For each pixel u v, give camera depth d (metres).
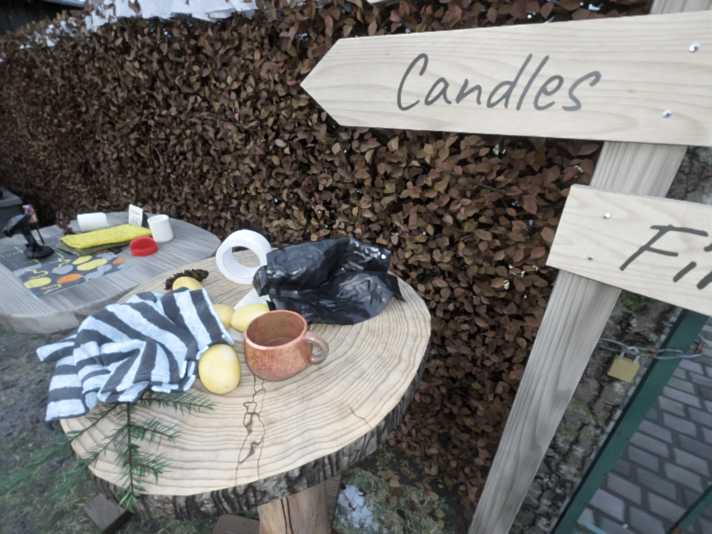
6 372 1.845
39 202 3.432
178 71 1.344
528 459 0.669
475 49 0.414
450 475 1.361
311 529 0.832
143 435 0.367
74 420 0.410
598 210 0.424
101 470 0.356
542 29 0.375
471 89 0.433
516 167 0.749
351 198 1.032
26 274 0.807
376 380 0.472
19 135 2.996
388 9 0.950
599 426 0.782
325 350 0.458
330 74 0.520
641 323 0.650
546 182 0.721
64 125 2.111
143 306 0.505
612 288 0.466
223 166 1.433
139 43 1.370
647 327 0.647
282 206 1.231
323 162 1.019
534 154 0.717
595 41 0.358
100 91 1.765
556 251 0.477
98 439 0.388
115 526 1.178
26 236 0.870
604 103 0.375
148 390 0.453
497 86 0.418
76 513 1.228
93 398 0.420
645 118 0.364
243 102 1.191
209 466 0.361
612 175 0.417
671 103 0.349
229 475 0.353
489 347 0.978
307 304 0.579
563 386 0.565
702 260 0.370
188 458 0.369
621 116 0.373
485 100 0.431
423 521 1.217
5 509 1.240
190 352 0.457
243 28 1.010
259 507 0.813
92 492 1.295
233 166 1.431
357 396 0.447
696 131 0.349
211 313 0.528
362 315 0.605
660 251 0.393
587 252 0.449
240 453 0.375
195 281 0.621
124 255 0.919
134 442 0.385
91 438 0.389
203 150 1.484
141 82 1.516
